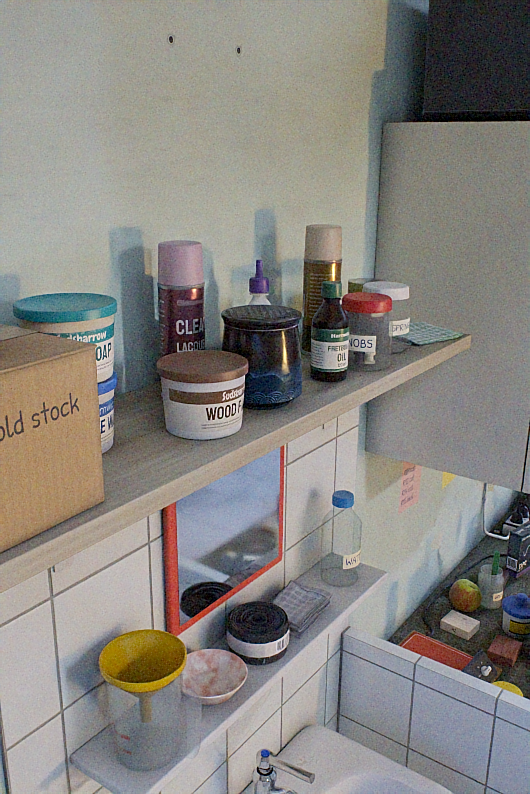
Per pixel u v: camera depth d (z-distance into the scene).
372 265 1.305
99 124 0.774
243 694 1.010
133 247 0.845
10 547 0.535
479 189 1.173
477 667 1.536
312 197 1.115
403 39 1.243
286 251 1.088
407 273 1.279
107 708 0.949
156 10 0.806
